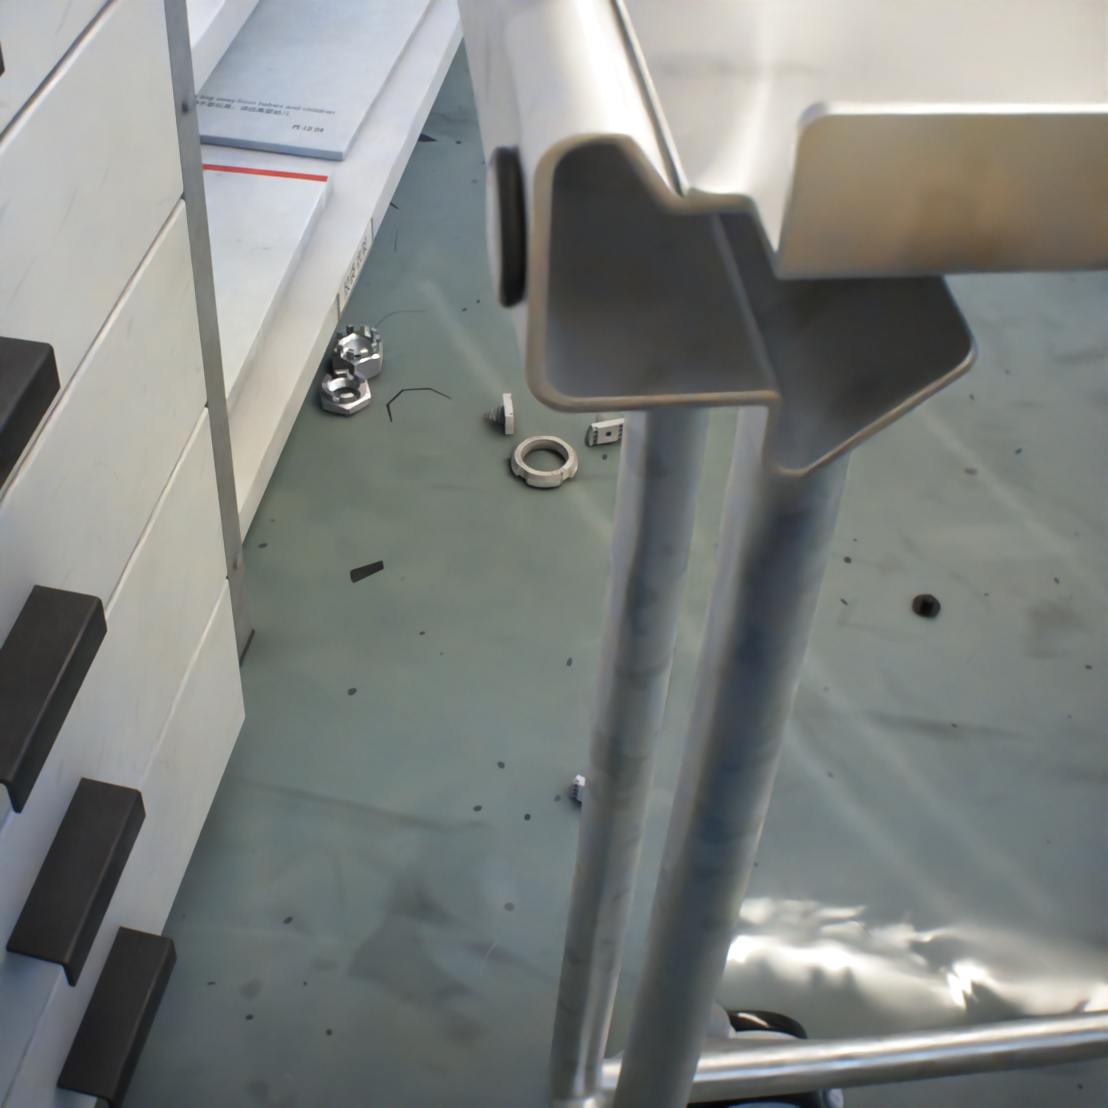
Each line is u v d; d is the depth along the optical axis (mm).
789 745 1258
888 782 1227
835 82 212
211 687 1099
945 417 1533
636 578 524
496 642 1349
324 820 1225
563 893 1169
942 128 169
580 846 636
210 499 1035
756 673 381
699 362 223
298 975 1127
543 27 211
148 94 823
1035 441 1504
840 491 349
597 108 195
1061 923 1124
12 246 696
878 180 174
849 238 179
